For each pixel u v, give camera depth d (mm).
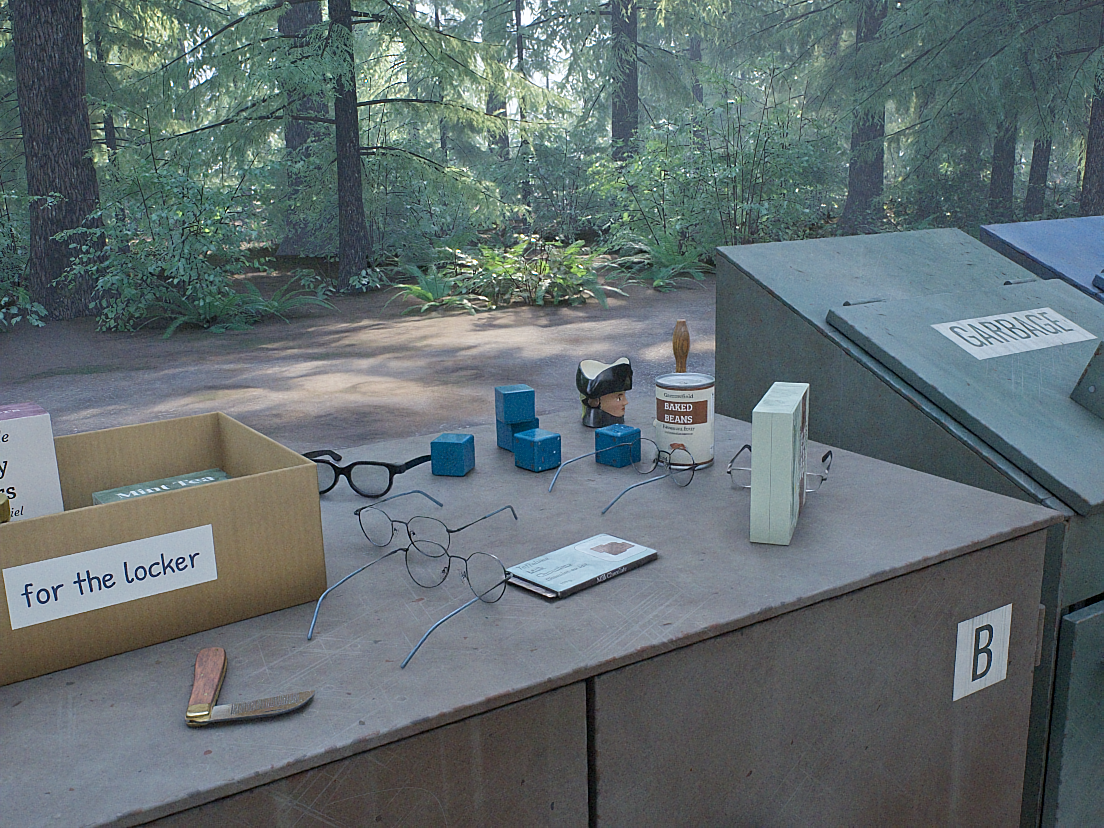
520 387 1411
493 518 1160
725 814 942
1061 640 1299
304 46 10468
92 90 13855
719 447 1423
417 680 798
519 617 904
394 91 27375
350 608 932
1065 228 2178
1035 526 1107
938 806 1121
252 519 900
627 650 838
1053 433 1379
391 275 12200
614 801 866
